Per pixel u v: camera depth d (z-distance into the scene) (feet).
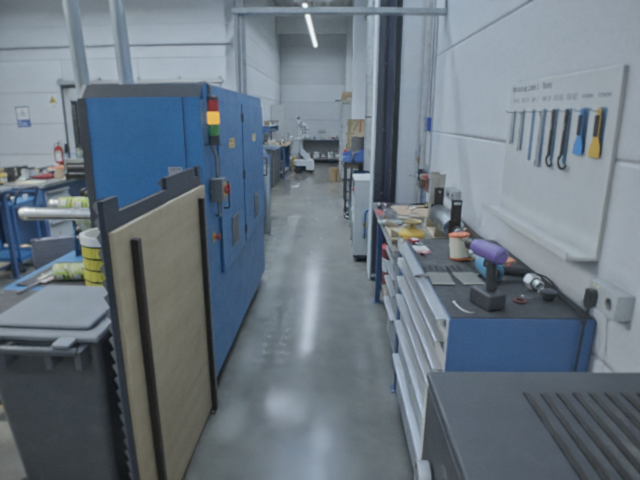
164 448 6.095
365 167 25.658
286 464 7.240
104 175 7.993
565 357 4.905
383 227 10.217
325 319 12.529
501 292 5.032
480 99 8.839
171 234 6.332
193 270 7.369
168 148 7.837
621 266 4.399
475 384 2.787
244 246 11.733
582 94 5.036
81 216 8.617
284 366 10.148
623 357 4.330
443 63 11.882
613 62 4.527
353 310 13.121
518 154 6.856
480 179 8.823
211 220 8.495
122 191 8.057
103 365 5.378
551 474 2.057
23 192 16.839
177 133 7.767
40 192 16.658
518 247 6.956
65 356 4.990
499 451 2.213
